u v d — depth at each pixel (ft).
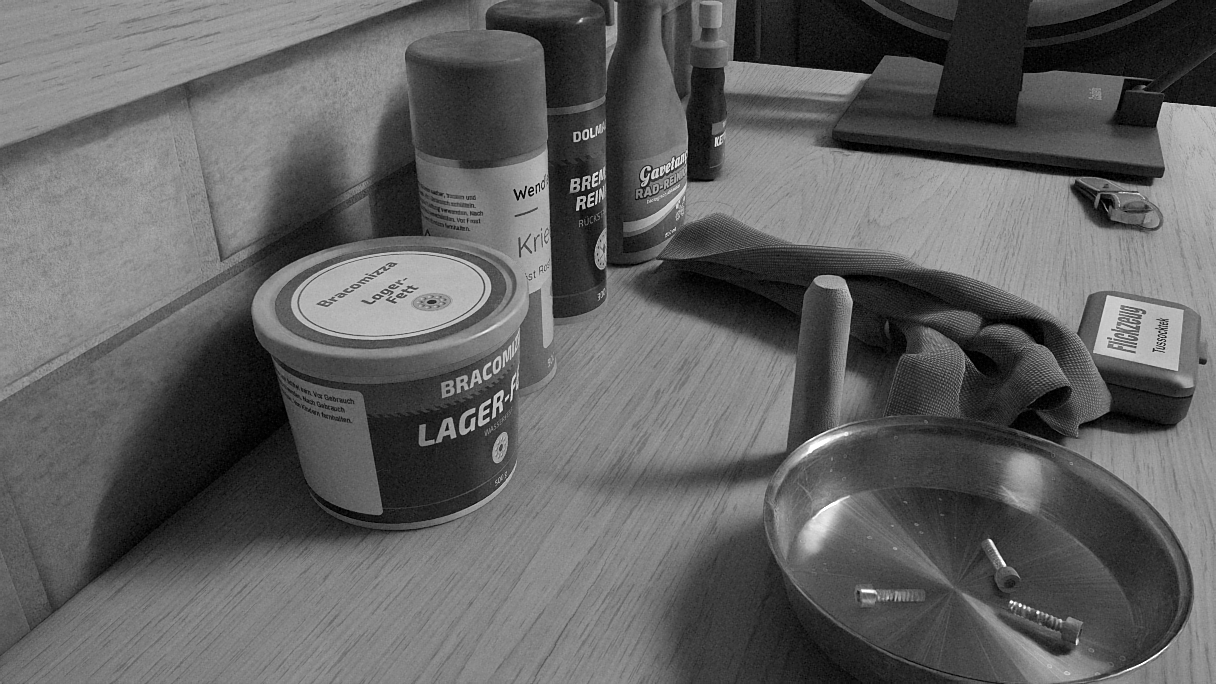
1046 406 1.587
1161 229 2.376
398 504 1.410
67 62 1.123
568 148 1.806
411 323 1.349
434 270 1.491
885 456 1.449
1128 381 1.648
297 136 1.604
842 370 1.475
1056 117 2.962
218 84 1.428
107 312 1.319
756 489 1.522
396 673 1.214
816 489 1.404
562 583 1.347
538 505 1.490
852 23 3.095
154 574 1.364
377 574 1.363
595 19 1.739
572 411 1.708
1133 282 2.132
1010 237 2.337
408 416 1.333
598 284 1.985
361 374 1.275
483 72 1.466
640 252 2.188
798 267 1.903
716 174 2.659
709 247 2.072
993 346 1.671
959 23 2.847
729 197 2.558
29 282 1.204
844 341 1.448
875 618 1.237
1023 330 1.679
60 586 1.330
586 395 1.751
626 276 2.161
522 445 1.622
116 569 1.372
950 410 1.635
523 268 1.640
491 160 1.535
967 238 2.332
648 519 1.462
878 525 1.389
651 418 1.689
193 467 1.523
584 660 1.231
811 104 3.264
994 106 2.913
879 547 1.349
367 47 1.731
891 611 1.247
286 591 1.335
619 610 1.304
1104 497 1.325
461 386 1.347
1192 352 1.699
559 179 1.829
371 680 1.205
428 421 1.347
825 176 2.688
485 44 1.537
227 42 1.341
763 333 1.942
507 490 1.521
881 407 1.717
